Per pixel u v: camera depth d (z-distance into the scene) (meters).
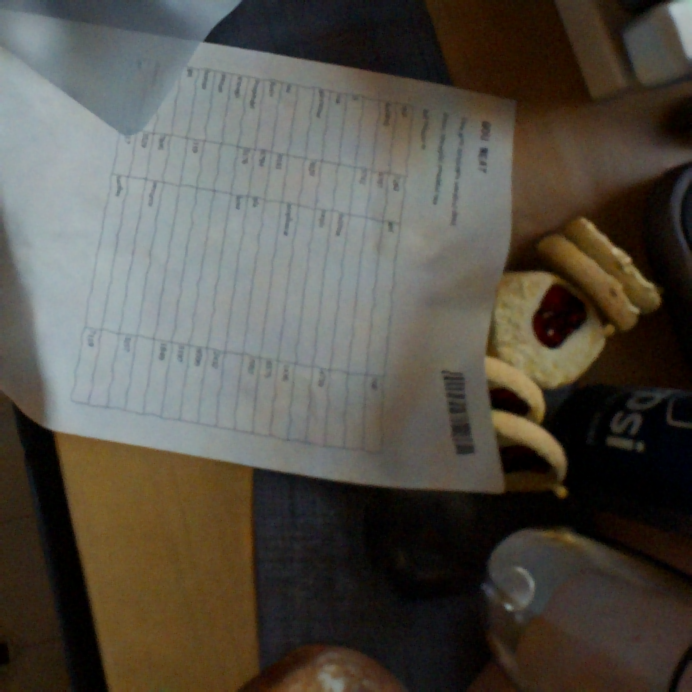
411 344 0.425
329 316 0.438
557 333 0.401
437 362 0.402
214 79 0.465
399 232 0.449
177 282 0.440
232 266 0.443
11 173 0.451
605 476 0.379
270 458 0.421
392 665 0.402
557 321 0.402
